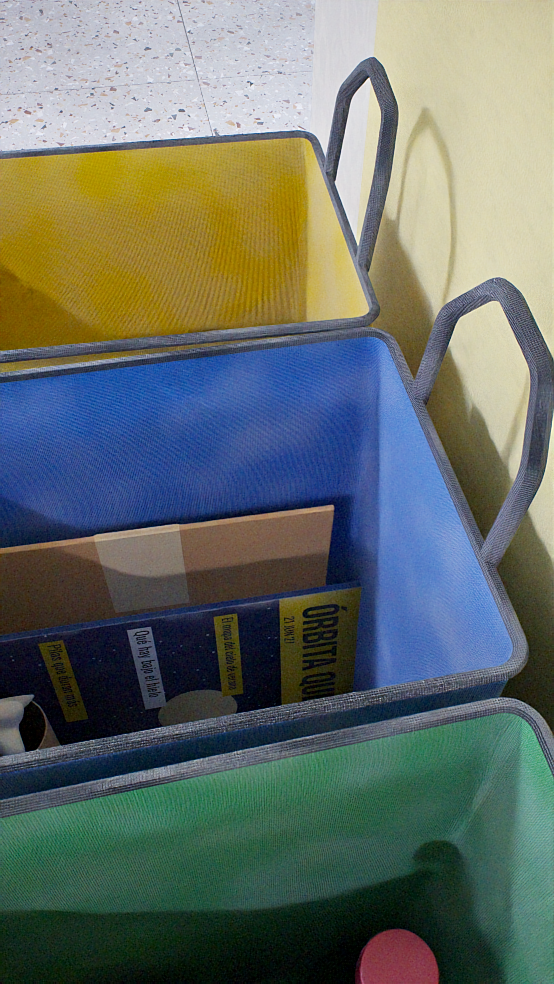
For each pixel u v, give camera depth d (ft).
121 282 1.993
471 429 1.507
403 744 0.968
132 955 1.469
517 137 1.175
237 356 1.354
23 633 1.744
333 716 1.000
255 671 1.971
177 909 1.287
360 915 1.641
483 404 1.435
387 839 1.259
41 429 1.388
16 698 1.537
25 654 1.773
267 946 1.650
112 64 4.955
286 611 1.832
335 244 1.633
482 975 1.288
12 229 1.850
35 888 1.060
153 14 5.412
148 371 1.342
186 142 1.760
